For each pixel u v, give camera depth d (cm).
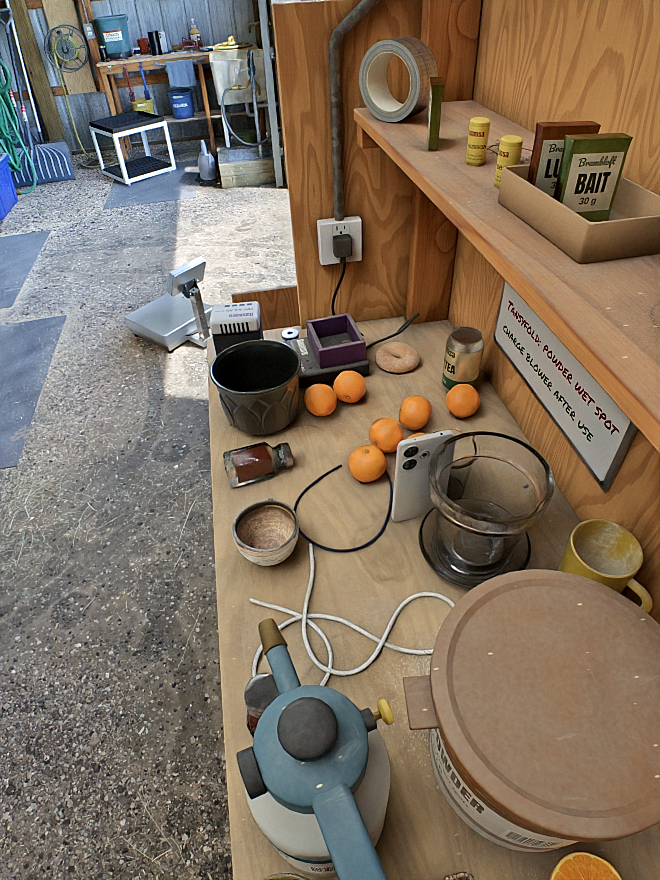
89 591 170.4
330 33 81.9
